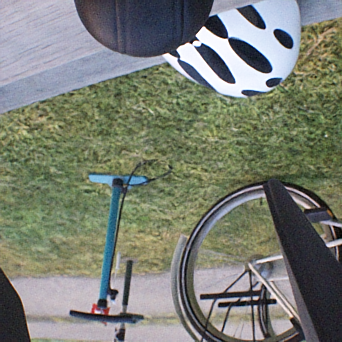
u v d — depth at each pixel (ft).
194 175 7.830
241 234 9.959
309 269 0.254
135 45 0.907
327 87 5.609
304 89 5.700
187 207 8.943
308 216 6.523
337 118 6.158
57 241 11.191
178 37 0.912
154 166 7.726
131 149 7.321
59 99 6.290
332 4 2.482
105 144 7.131
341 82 5.532
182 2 0.865
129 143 7.173
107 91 5.988
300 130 6.349
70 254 12.129
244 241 10.280
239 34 2.161
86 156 7.542
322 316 0.229
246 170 7.567
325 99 5.849
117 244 11.077
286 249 0.273
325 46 4.992
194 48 2.256
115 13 0.863
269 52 2.252
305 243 0.270
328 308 0.231
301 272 0.256
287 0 2.236
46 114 6.662
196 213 9.148
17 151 7.660
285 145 6.860
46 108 6.532
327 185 7.691
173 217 9.457
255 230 9.714
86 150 7.456
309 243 0.269
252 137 6.697
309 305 0.239
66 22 1.239
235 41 2.716
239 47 2.700
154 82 5.862
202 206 8.824
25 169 8.136
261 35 2.187
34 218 10.144
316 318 0.231
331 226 6.845
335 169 7.243
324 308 0.232
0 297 0.339
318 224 9.224
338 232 6.770
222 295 7.052
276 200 0.305
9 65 1.411
